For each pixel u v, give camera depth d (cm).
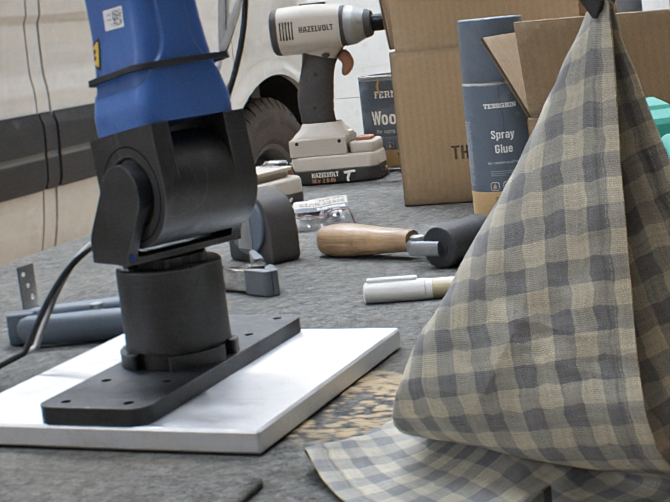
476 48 127.1
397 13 142.5
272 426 66.1
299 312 97.1
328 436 67.2
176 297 73.6
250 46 434.9
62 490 60.3
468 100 128.6
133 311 74.0
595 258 51.8
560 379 52.8
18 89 311.3
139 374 73.5
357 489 58.4
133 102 70.9
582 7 182.5
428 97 143.2
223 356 75.1
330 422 69.6
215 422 66.5
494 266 53.9
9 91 307.8
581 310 52.1
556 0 139.3
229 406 69.2
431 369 55.8
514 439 54.7
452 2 141.2
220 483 59.8
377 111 179.0
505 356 53.7
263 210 116.9
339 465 60.7
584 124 52.3
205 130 74.9
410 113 143.8
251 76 433.1
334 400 73.6
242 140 74.8
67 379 77.5
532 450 54.6
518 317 53.3
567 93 53.1
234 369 76.0
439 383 55.6
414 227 130.9
